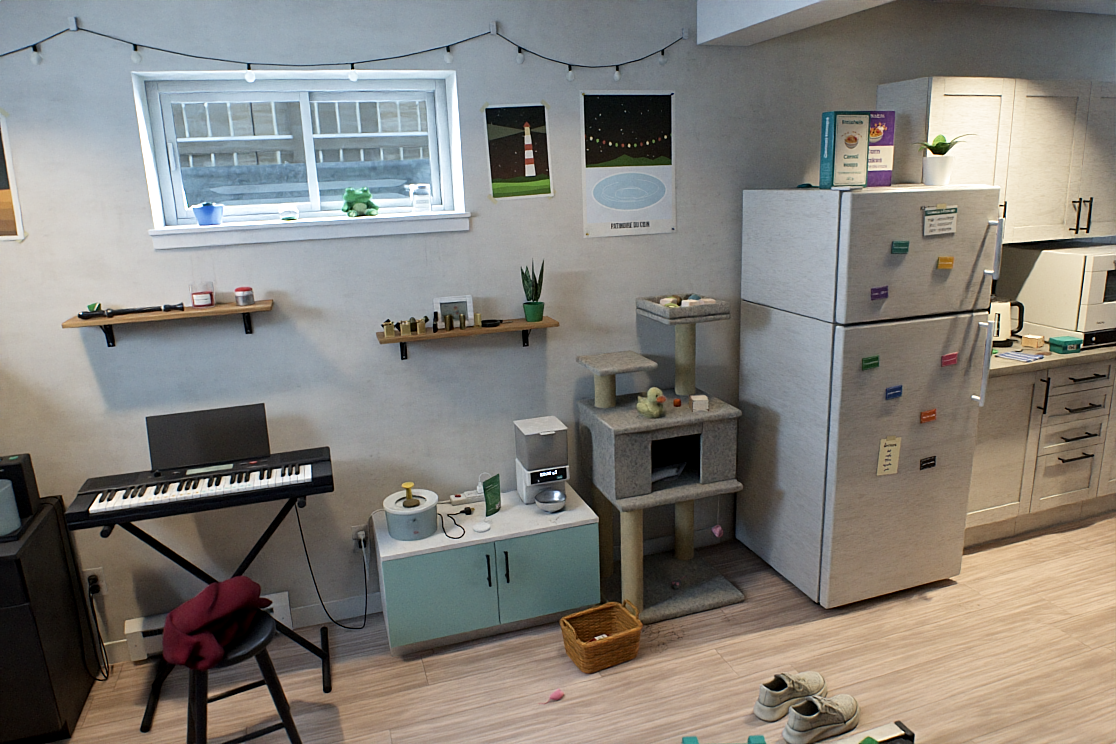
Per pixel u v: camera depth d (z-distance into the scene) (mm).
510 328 2919
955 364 2918
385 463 3046
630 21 2960
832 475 2861
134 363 2667
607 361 3048
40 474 2647
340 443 2969
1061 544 3495
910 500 3003
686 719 2475
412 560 2733
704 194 3229
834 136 2731
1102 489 3629
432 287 2948
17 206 2444
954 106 3153
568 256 3097
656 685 2649
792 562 3184
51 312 2547
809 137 3330
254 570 2972
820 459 2922
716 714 2492
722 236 3302
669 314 2909
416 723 2502
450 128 3005
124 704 2629
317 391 2896
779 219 3002
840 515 2901
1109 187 3546
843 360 2739
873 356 2774
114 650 2854
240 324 2753
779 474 3207
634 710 2528
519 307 3079
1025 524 3597
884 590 3070
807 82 3266
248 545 2943
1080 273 3347
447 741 2415
